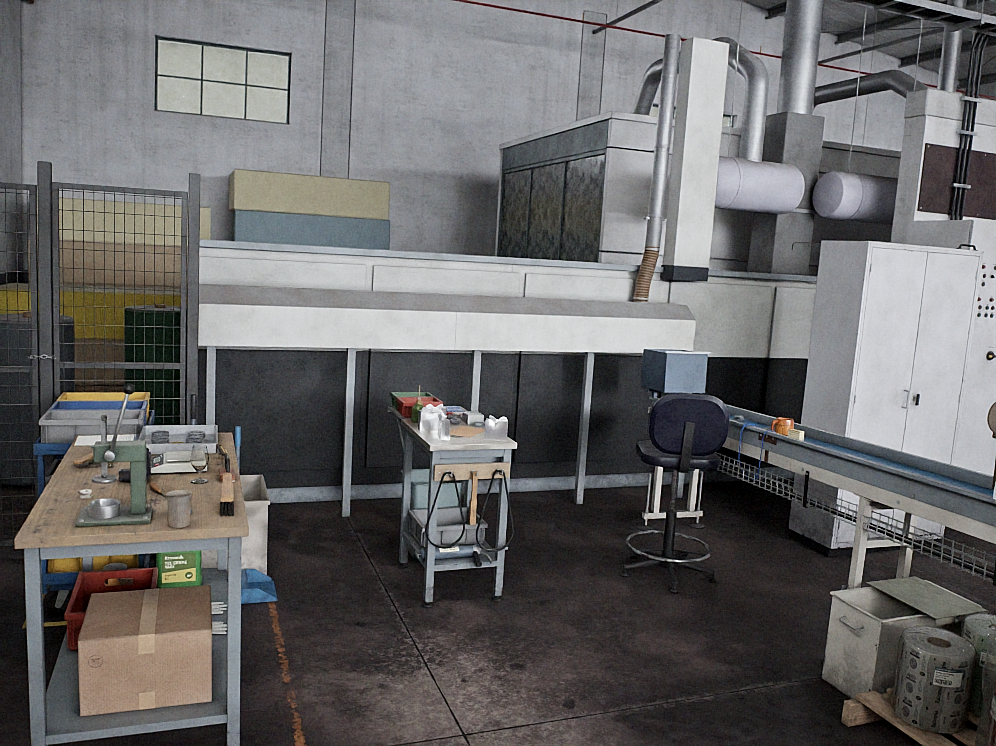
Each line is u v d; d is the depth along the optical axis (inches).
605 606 163.90
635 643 148.60
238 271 200.56
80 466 118.56
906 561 145.19
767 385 261.38
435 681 131.24
